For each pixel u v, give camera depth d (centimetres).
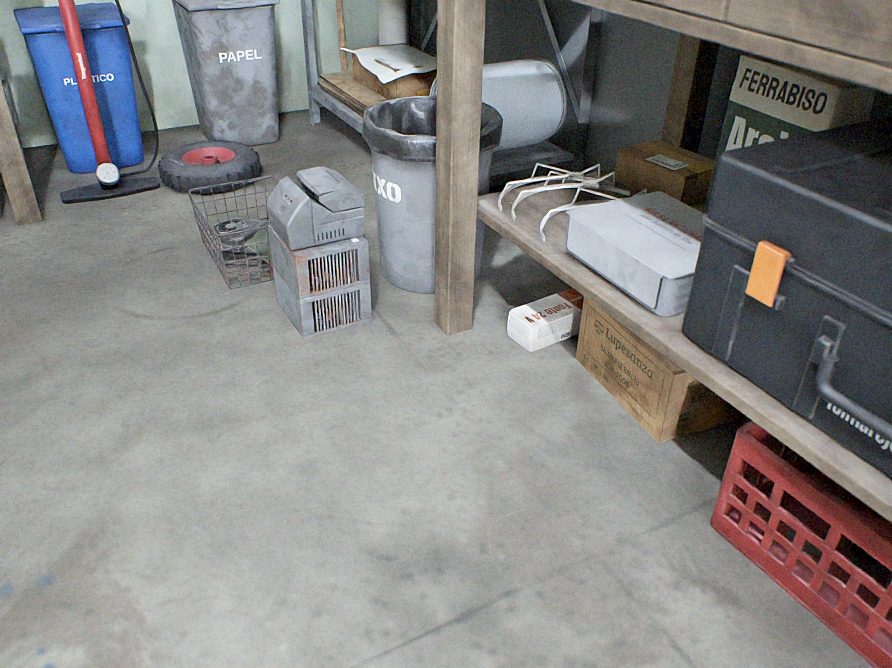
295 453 117.9
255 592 96.4
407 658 89.1
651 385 119.8
